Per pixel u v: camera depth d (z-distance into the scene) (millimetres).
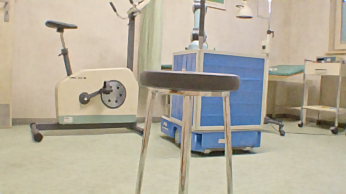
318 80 3885
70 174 1488
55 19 2771
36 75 2730
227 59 1981
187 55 2068
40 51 2730
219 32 3701
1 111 2448
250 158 2006
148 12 3029
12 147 1891
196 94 857
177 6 3392
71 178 1432
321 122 3821
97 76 2438
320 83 3668
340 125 3565
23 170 1475
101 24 2993
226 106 972
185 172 851
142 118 3284
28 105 2715
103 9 2989
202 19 1902
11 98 2510
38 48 2719
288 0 4264
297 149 2319
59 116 2302
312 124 3791
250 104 2079
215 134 1991
